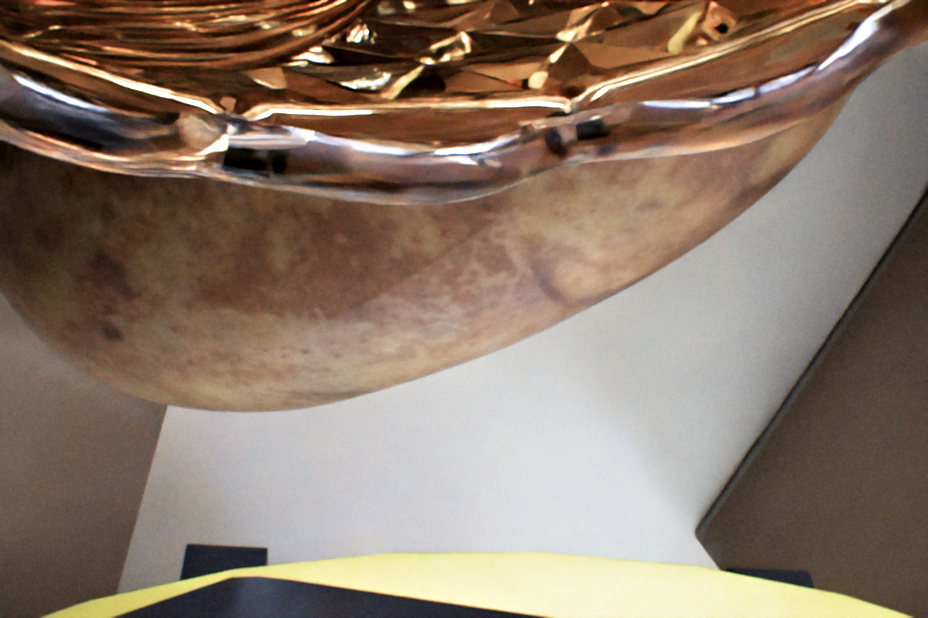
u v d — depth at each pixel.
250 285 0.236
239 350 0.241
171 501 0.320
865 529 0.350
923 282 0.347
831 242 0.347
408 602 0.081
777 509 0.364
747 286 0.345
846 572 0.352
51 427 0.301
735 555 0.369
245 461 0.322
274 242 0.234
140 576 0.327
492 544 0.357
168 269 0.237
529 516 0.356
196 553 0.121
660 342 0.344
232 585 0.087
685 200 0.239
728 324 0.349
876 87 0.330
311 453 0.326
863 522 0.350
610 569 0.090
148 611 0.085
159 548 0.325
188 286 0.237
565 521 0.361
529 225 0.233
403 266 0.234
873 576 0.348
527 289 0.239
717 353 0.352
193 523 0.325
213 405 0.252
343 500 0.336
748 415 0.365
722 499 0.373
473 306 0.238
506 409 0.339
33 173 0.244
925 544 0.341
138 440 0.309
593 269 0.241
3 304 0.284
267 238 0.234
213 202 0.234
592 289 0.245
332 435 0.326
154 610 0.085
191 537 0.326
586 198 0.233
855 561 0.351
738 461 0.371
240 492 0.325
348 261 0.234
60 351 0.255
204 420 0.313
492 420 0.339
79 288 0.243
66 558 0.317
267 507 0.329
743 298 0.346
